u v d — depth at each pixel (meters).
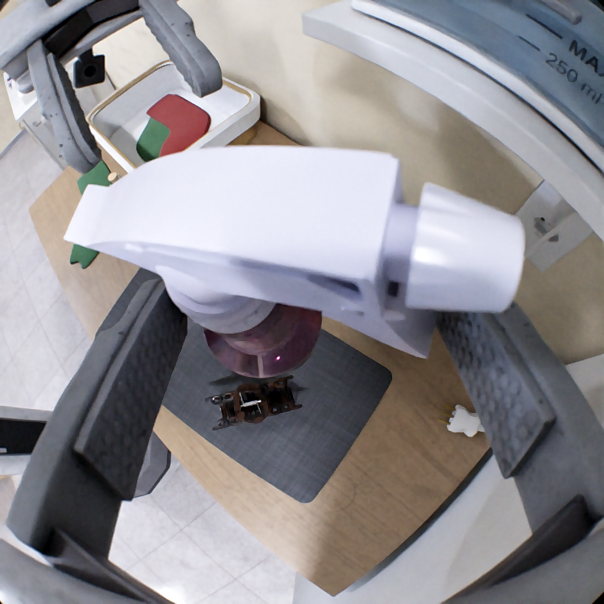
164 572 1.028
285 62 0.405
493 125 0.108
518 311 0.071
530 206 0.283
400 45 0.114
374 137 0.412
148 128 0.570
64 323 1.404
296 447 0.394
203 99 0.590
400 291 0.051
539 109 0.095
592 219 0.095
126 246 0.055
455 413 0.382
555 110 0.089
